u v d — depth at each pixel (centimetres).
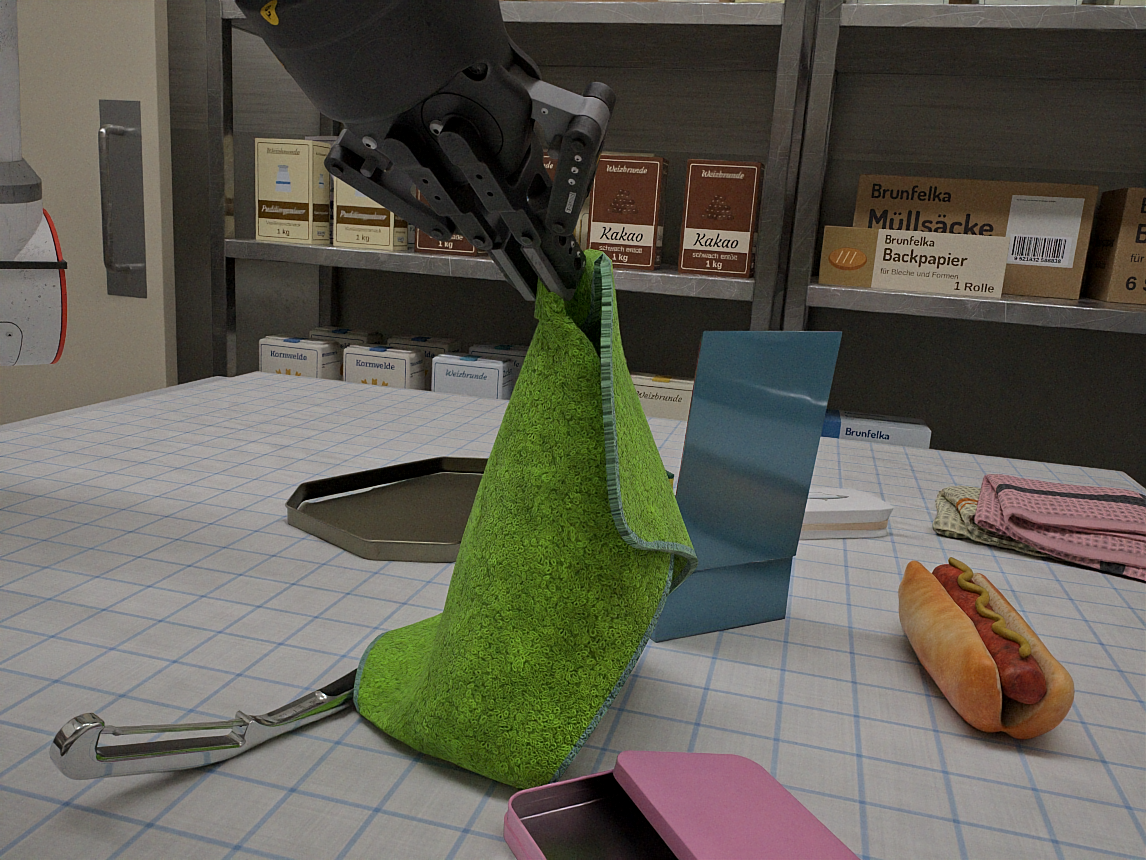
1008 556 75.0
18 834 35.3
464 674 40.1
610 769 42.1
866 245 161.3
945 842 38.5
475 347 205.2
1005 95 183.1
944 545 76.7
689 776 38.9
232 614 55.2
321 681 48.1
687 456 51.8
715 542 55.0
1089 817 40.9
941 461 106.5
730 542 55.6
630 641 39.8
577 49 182.4
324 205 189.9
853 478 96.3
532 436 41.0
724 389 51.5
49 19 191.7
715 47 171.2
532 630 39.5
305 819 37.2
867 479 96.3
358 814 37.8
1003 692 46.0
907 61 172.4
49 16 191.6
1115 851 38.6
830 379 55.0
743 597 57.6
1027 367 191.7
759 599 58.3
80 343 205.6
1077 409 190.7
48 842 35.0
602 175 169.7
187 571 61.1
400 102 30.2
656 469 42.0
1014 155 184.7
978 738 46.8
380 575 62.5
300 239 187.7
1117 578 71.5
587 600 39.5
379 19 28.0
